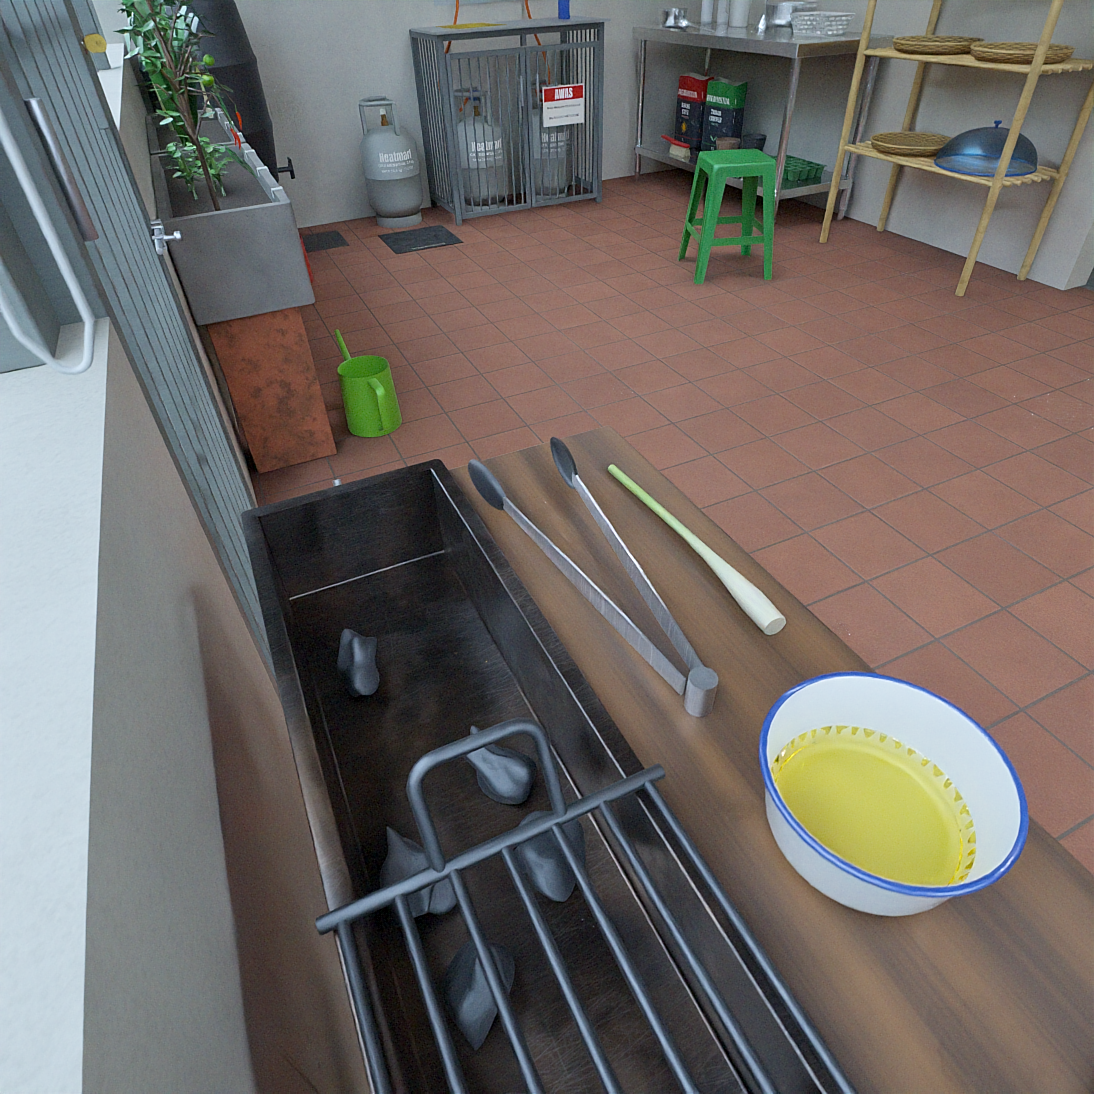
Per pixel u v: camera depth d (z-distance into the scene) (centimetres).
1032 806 116.7
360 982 27.6
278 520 53.5
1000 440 202.0
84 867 21.9
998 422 209.6
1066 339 251.2
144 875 26.3
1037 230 283.6
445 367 250.5
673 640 42.1
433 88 355.8
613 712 39.4
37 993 19.2
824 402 222.1
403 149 360.6
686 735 38.1
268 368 185.6
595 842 41.4
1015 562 162.5
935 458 196.1
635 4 398.1
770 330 264.9
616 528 51.9
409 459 205.2
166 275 140.6
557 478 57.1
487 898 39.1
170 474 62.8
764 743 31.6
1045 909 30.5
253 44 336.7
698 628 44.0
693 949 28.1
